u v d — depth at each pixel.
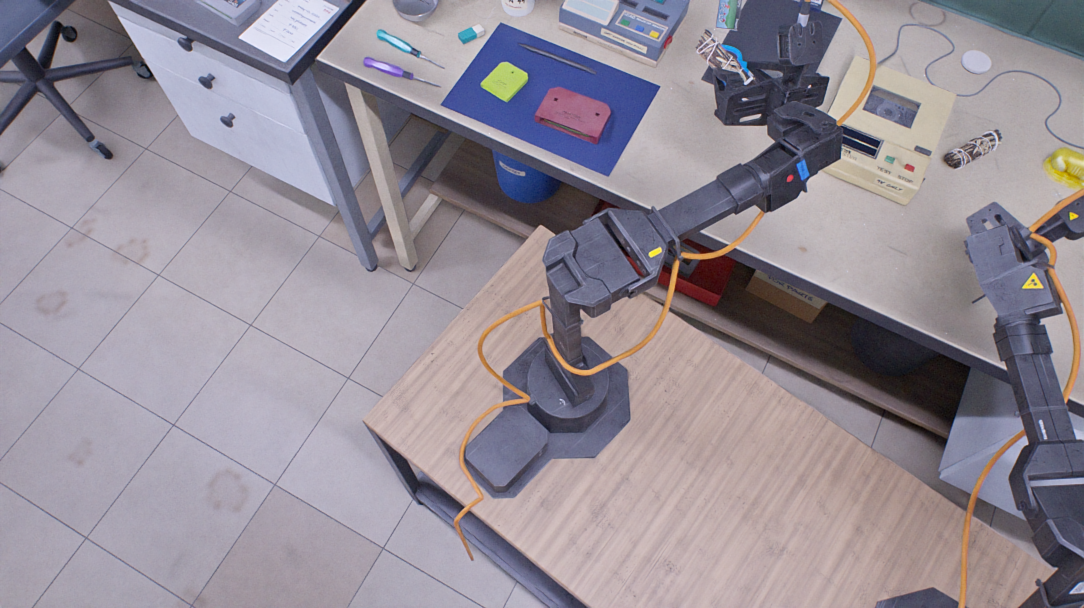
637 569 1.152
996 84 1.336
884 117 1.256
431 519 1.789
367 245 1.951
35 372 1.931
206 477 1.824
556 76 1.328
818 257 1.184
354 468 1.838
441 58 1.345
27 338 1.970
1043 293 0.858
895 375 1.770
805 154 0.898
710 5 1.408
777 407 1.264
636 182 1.239
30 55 2.110
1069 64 1.358
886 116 1.257
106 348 1.961
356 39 1.361
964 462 1.457
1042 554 0.787
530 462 1.180
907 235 1.203
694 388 1.276
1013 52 1.368
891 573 1.154
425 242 2.107
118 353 1.956
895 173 1.189
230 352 1.961
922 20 1.399
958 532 1.182
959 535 1.180
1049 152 1.275
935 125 1.230
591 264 0.867
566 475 1.211
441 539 1.770
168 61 1.593
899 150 1.208
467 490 1.199
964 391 1.624
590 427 1.236
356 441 1.866
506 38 1.364
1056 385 0.849
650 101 1.307
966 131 1.292
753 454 1.230
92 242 2.093
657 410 1.259
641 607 1.129
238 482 1.820
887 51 1.366
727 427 1.248
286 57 1.340
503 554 1.614
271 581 1.726
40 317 1.996
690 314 1.854
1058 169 1.234
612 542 1.168
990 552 1.169
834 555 1.165
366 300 2.029
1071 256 1.190
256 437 1.867
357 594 1.717
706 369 1.291
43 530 1.767
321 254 2.086
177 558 1.745
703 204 0.896
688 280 1.884
